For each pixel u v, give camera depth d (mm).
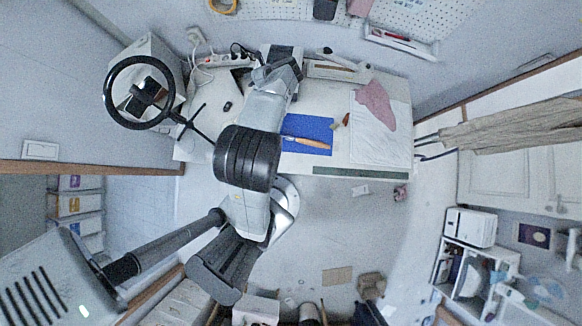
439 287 1223
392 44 496
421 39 488
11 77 205
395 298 1368
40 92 289
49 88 315
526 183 696
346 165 763
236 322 956
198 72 810
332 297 1392
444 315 1175
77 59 388
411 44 505
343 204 1473
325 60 807
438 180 1476
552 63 291
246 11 509
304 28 617
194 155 773
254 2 465
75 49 368
